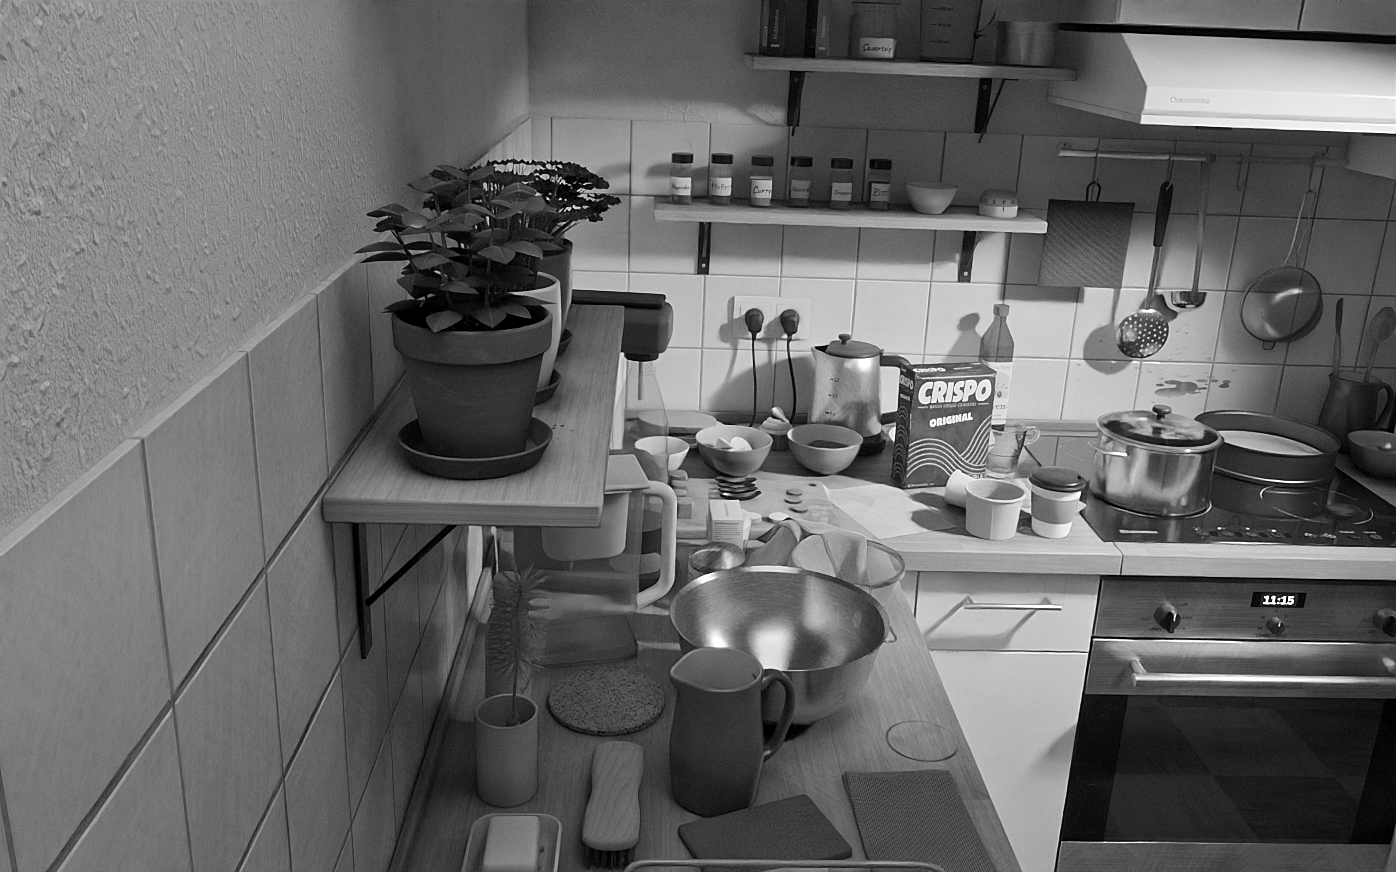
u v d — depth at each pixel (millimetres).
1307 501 2155
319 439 856
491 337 858
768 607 1549
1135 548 1940
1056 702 2024
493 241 869
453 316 854
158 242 583
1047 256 2311
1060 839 2120
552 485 895
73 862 499
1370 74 1881
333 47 890
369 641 1007
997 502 1917
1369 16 1956
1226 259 2400
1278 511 2104
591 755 1343
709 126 2281
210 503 645
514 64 2020
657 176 2307
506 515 865
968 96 2286
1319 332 2455
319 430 856
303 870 843
